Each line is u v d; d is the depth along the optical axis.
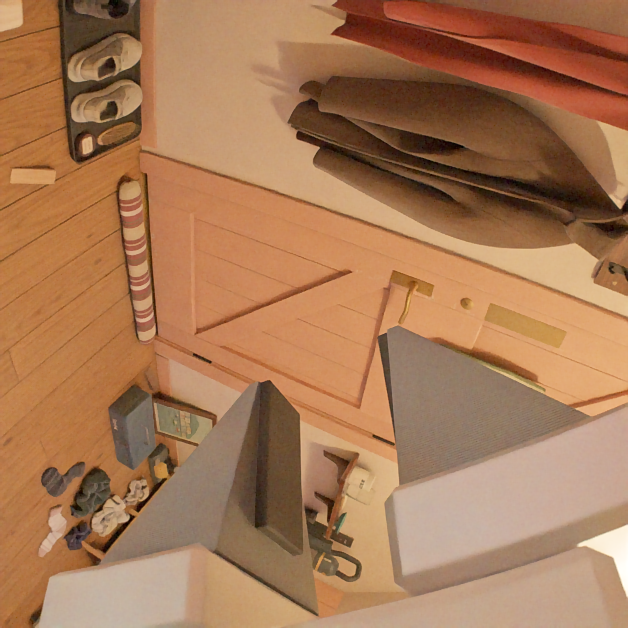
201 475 0.080
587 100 1.068
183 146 1.750
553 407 0.058
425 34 1.220
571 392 1.625
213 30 1.474
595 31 0.996
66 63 1.339
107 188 1.751
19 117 1.301
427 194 1.324
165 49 1.576
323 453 2.273
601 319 1.412
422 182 1.461
